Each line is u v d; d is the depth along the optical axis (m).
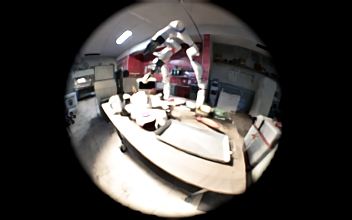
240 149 0.257
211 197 0.392
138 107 0.670
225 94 2.630
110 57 4.328
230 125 0.471
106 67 1.460
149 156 0.247
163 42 0.379
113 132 1.306
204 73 2.137
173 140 0.341
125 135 0.328
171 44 0.429
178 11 1.033
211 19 1.121
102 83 1.425
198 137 0.365
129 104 0.721
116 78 0.382
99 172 0.458
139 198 0.372
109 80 1.588
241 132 1.540
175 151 0.284
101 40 1.637
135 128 0.394
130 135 0.336
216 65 2.960
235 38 1.258
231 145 0.295
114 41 2.228
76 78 2.276
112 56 4.377
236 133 0.380
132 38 2.470
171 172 0.195
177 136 0.369
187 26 1.752
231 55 2.392
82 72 2.616
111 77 1.711
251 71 2.092
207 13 0.917
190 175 0.184
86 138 0.855
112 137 1.170
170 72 4.356
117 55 4.485
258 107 1.651
